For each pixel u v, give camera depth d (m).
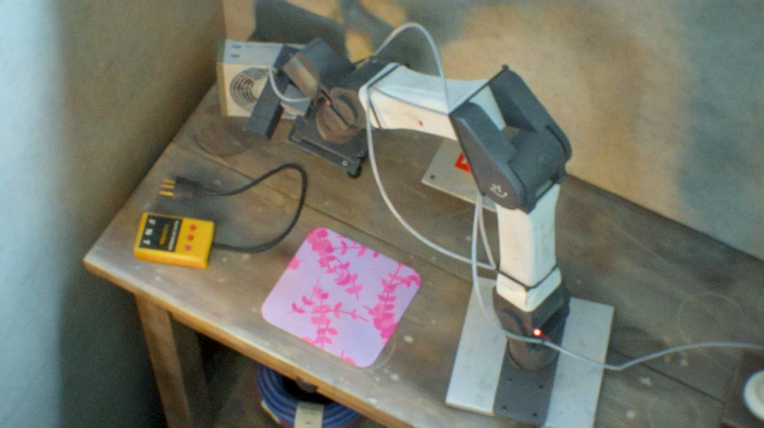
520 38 1.893
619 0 1.747
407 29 1.998
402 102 1.621
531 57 1.913
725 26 1.693
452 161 2.009
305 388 1.982
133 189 2.161
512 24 1.880
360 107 1.729
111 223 2.008
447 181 1.992
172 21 2.039
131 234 1.999
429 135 2.097
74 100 1.873
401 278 1.969
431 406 1.876
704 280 1.983
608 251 2.003
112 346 2.348
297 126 1.918
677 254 2.003
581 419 1.856
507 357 1.888
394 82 1.690
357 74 1.745
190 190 2.017
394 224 2.018
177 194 2.017
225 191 2.026
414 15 1.966
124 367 2.437
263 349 1.913
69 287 2.101
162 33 2.026
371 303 1.948
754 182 1.886
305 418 2.453
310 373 1.896
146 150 2.144
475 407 1.862
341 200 2.036
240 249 1.976
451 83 1.635
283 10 2.109
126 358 2.428
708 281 1.982
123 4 1.884
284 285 1.959
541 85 1.948
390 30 2.019
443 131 1.641
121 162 2.083
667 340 1.934
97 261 1.976
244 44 2.020
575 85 1.913
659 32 1.755
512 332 1.802
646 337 1.935
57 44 1.771
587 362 1.898
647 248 2.007
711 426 1.870
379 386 1.889
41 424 2.220
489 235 2.012
